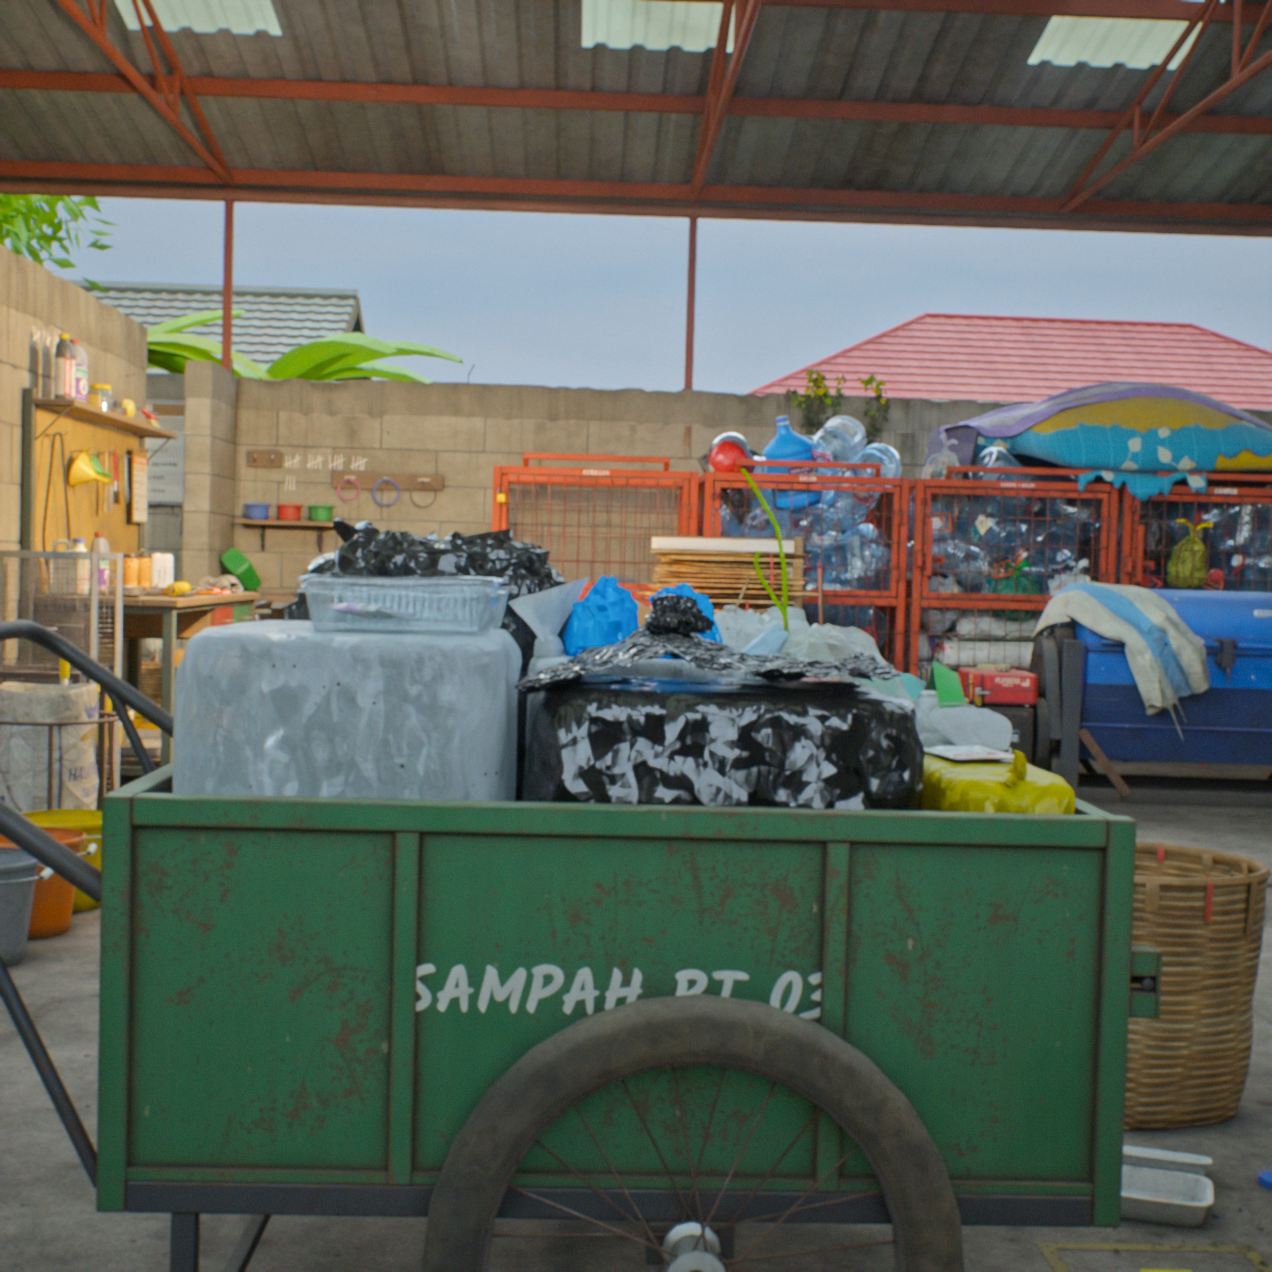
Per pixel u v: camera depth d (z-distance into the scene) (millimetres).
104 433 7089
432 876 1705
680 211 9989
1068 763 7331
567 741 1751
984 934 1726
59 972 3844
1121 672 7315
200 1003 1704
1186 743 7442
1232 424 9041
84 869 1689
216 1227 2409
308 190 10213
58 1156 2674
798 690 1837
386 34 8442
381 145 9693
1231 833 6501
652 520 10059
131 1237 2366
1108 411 9024
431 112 9320
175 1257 1706
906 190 10203
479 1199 1635
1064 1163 1739
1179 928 2895
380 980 1708
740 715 1745
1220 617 7320
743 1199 1720
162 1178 1702
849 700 1769
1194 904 2889
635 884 1712
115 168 10006
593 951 1714
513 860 1707
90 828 4463
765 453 8991
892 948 1724
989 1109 1734
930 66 8693
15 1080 3052
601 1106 1721
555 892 1710
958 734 2119
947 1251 1651
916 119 9040
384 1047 1711
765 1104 1664
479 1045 1714
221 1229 2403
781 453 8903
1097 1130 1729
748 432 10055
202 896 1699
